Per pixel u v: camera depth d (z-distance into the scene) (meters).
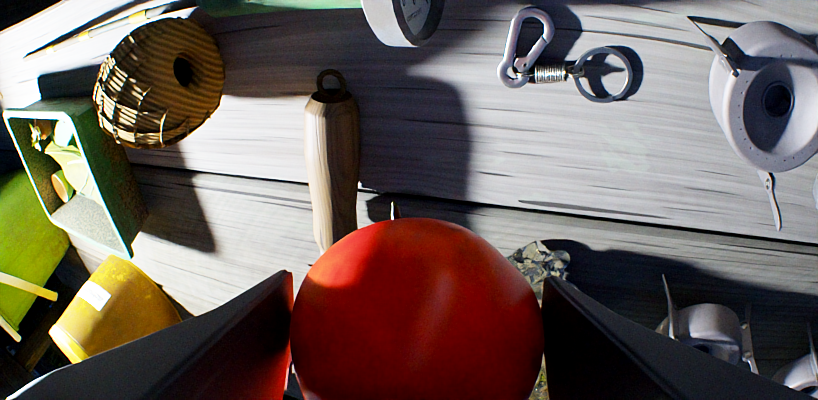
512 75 0.227
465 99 0.243
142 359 0.051
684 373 0.052
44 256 0.520
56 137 0.408
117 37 0.288
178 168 0.370
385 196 0.309
